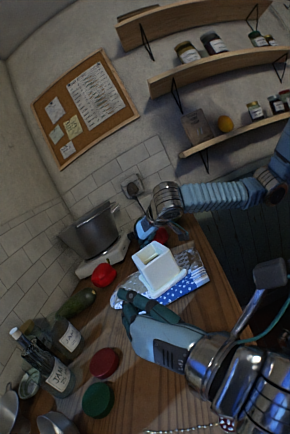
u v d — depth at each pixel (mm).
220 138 560
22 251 502
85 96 635
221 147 738
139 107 675
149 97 655
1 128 490
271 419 58
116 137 732
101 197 842
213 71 541
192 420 152
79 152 745
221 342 120
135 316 180
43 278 556
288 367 70
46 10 299
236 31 458
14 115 579
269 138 697
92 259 690
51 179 802
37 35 426
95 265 680
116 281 578
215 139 563
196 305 327
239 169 755
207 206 410
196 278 372
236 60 461
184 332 147
